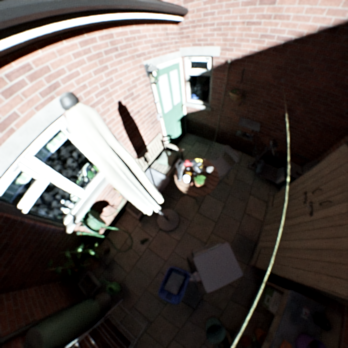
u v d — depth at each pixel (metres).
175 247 1.900
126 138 1.689
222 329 0.947
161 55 1.389
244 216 1.950
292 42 0.704
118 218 2.327
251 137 2.125
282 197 1.547
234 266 0.955
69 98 0.258
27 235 0.807
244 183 2.305
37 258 0.937
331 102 0.821
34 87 0.532
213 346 0.866
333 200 0.605
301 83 0.957
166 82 1.820
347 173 0.528
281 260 0.918
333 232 0.503
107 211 1.952
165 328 1.124
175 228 2.088
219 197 2.259
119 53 0.938
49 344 0.413
